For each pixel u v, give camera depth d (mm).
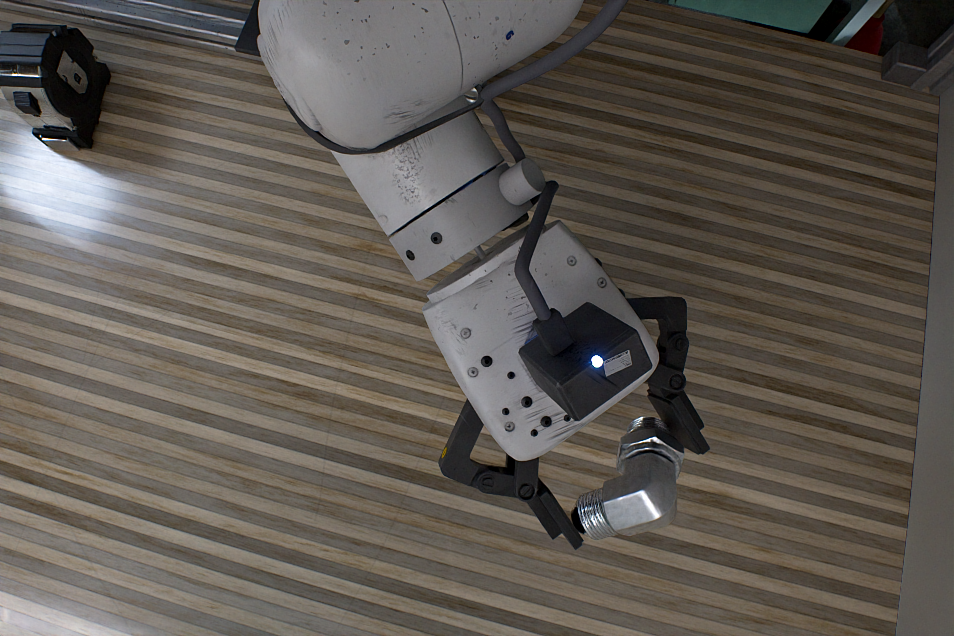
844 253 552
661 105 589
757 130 582
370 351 532
